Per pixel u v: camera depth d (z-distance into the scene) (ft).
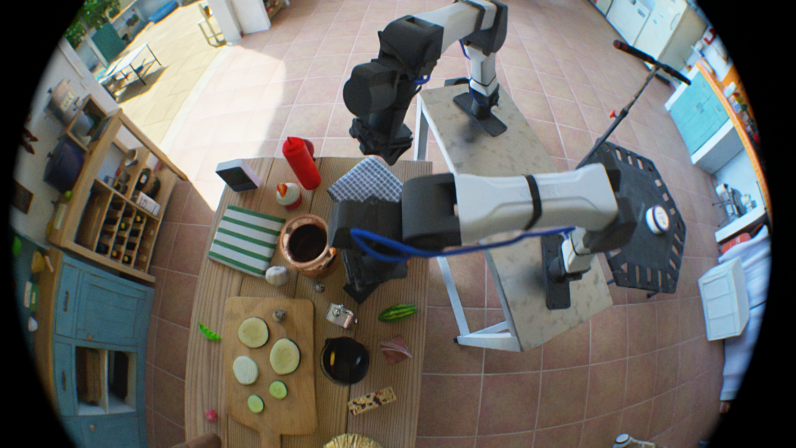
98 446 1.917
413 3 8.697
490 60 1.737
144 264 4.749
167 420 3.786
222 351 1.857
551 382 4.026
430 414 4.000
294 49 7.667
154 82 8.288
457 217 0.882
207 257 2.151
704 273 4.341
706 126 4.604
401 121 1.419
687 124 5.651
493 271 2.192
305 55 7.456
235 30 8.085
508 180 0.884
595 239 0.927
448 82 5.300
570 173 0.827
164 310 4.722
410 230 0.927
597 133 6.019
